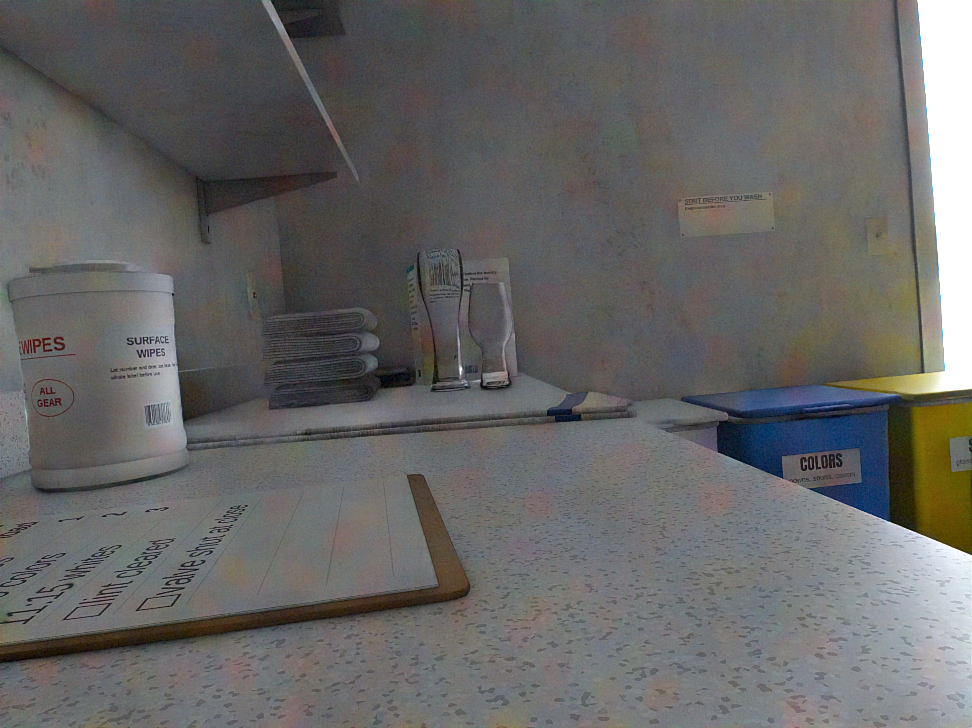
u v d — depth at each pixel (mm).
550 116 2019
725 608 215
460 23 1994
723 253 2064
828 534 276
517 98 2011
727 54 2048
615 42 2025
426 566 268
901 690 159
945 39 3320
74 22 659
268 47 758
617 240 2042
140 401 544
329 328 1161
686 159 2049
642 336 2055
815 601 214
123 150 997
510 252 2022
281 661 204
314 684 189
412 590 245
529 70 2011
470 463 505
